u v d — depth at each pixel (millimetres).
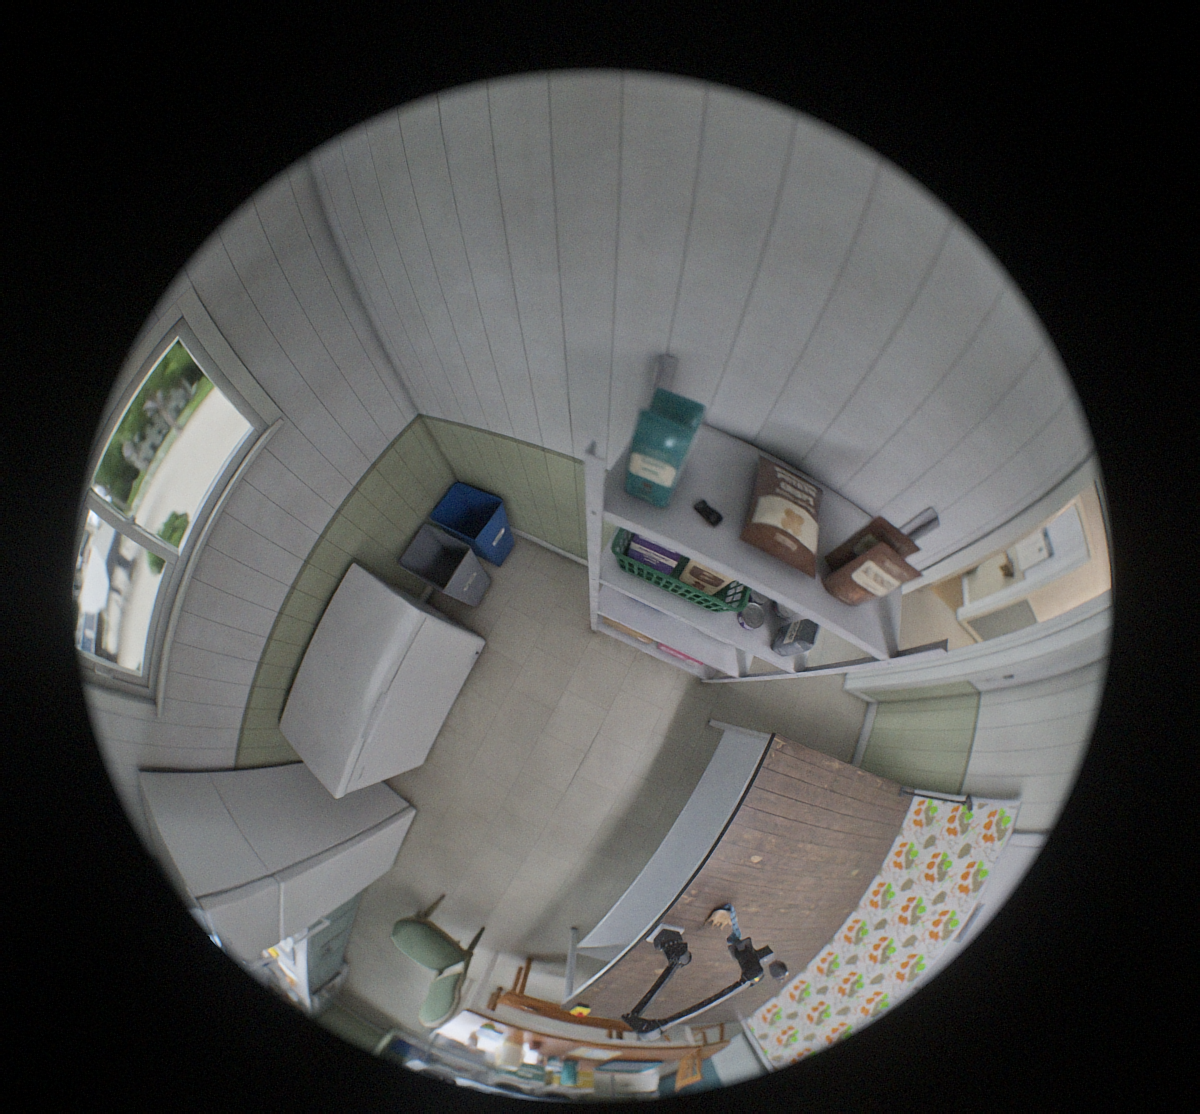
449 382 911
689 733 1689
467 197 242
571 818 1515
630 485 553
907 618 1893
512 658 1846
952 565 478
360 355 731
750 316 375
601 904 1282
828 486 618
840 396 409
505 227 328
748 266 284
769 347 413
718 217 216
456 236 351
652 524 567
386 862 1170
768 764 942
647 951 646
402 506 1399
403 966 820
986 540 334
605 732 1700
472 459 1408
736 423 625
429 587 1933
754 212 178
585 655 1855
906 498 476
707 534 561
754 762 1412
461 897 1255
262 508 655
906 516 512
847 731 1623
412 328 683
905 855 564
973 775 493
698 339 476
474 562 1640
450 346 735
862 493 563
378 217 246
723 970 546
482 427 1115
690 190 181
